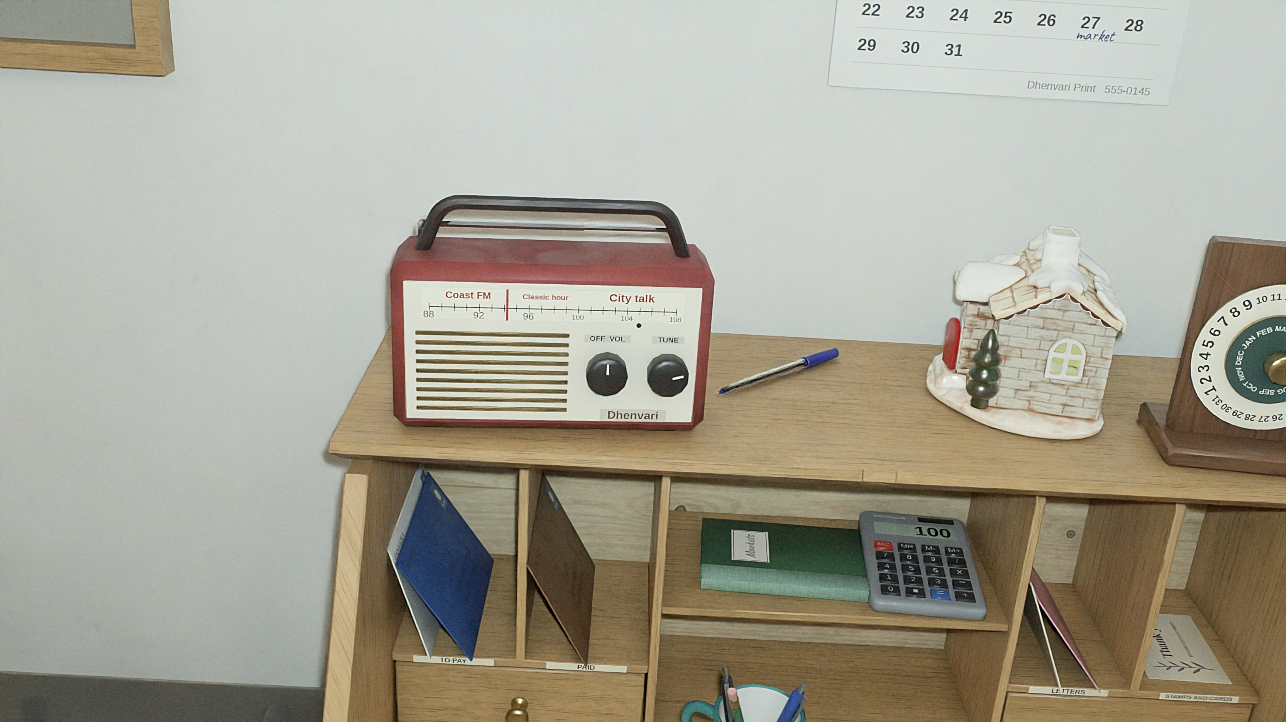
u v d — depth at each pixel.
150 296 1.180
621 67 1.093
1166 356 1.196
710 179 1.131
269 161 1.128
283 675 1.350
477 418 0.938
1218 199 1.135
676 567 1.132
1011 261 1.055
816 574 1.112
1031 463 0.954
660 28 1.079
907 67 1.085
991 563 1.140
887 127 1.112
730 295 1.175
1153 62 1.081
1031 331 0.984
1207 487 0.934
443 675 1.101
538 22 1.078
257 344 1.198
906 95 1.100
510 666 1.100
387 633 1.066
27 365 1.209
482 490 1.220
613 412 0.945
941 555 1.145
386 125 1.114
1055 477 0.935
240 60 1.093
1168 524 1.042
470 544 1.202
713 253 1.159
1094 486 0.932
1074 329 0.976
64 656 1.343
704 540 1.155
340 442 0.924
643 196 1.138
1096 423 1.003
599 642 1.122
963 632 1.218
